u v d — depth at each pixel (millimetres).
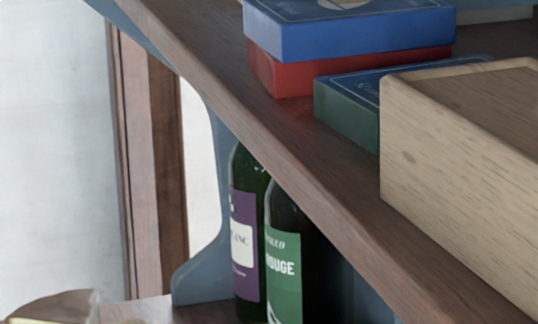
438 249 477
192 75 742
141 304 1429
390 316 1239
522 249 421
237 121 656
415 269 461
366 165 563
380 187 524
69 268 2884
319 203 542
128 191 2690
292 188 577
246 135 643
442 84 503
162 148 2675
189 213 2924
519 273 426
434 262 467
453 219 466
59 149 2795
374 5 672
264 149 614
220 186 1396
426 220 487
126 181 2681
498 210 433
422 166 484
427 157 479
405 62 665
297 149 585
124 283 2811
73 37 2729
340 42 651
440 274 457
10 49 2700
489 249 443
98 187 2845
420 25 661
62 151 2798
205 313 1403
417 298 448
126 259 2743
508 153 423
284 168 585
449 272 458
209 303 1426
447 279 453
